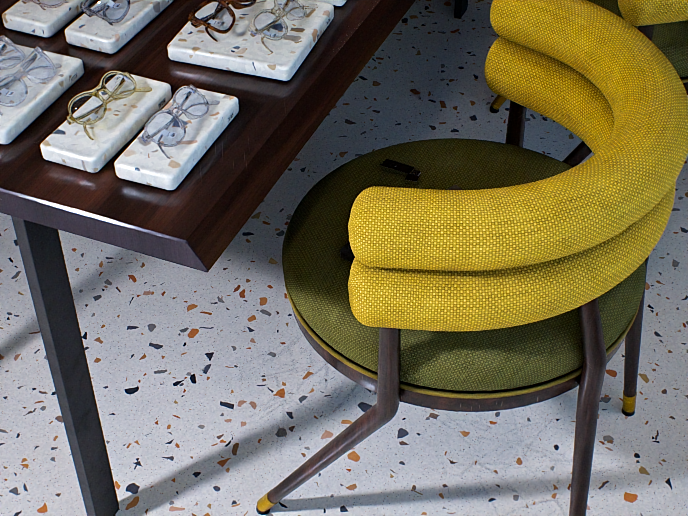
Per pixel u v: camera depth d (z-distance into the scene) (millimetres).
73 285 2361
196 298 2329
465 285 1394
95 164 1387
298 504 1946
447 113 2818
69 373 1668
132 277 2378
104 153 1396
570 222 1348
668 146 1441
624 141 1435
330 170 2648
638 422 2075
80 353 1683
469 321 1415
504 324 1430
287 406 2110
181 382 2157
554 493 1959
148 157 1384
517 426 2070
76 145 1404
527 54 1775
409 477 1986
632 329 1910
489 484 1974
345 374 1637
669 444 2036
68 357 1653
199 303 2318
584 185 1368
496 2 1746
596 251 1433
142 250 1341
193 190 1372
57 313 1595
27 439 2057
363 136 2748
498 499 1950
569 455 2020
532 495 1956
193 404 2116
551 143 2721
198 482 1982
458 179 1817
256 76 1560
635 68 1567
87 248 2448
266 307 2308
